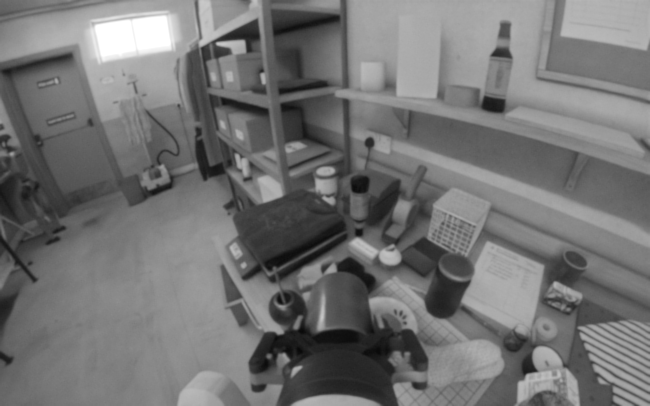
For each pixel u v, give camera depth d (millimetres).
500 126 488
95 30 2050
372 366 122
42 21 1547
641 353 313
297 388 101
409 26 627
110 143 2539
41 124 1971
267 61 827
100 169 2659
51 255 1678
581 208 548
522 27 528
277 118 940
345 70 1087
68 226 2122
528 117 472
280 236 699
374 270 691
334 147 1390
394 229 804
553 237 622
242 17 875
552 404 225
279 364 1135
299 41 1301
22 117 1747
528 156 639
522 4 502
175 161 3246
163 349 1131
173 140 3134
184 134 3220
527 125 449
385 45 898
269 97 900
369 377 109
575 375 334
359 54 1014
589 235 543
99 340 1086
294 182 1355
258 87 1041
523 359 402
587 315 447
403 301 585
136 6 2202
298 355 177
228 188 2928
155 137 2942
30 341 922
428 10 713
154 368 1017
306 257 706
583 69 444
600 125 443
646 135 375
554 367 339
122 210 2470
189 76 1728
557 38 466
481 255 707
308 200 868
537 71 532
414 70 683
